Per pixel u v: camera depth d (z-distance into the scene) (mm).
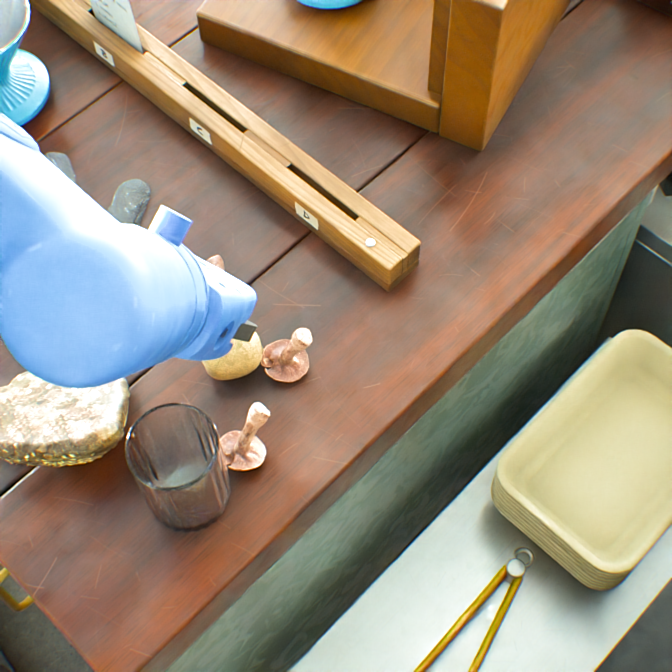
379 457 882
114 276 457
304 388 867
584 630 1020
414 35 1007
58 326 459
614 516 1017
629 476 1037
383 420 851
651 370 1082
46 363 462
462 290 910
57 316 458
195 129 987
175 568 795
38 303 459
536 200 955
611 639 1015
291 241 940
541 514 978
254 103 1022
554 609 1030
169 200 967
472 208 953
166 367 880
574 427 1064
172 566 796
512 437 1123
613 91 1017
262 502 819
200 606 780
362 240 895
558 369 1210
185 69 998
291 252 935
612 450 1051
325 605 1069
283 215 955
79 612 780
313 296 911
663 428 1062
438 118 977
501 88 946
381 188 967
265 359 872
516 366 1047
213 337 609
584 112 1005
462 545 1065
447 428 993
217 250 938
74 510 820
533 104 1012
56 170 488
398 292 911
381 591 1044
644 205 1030
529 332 1001
